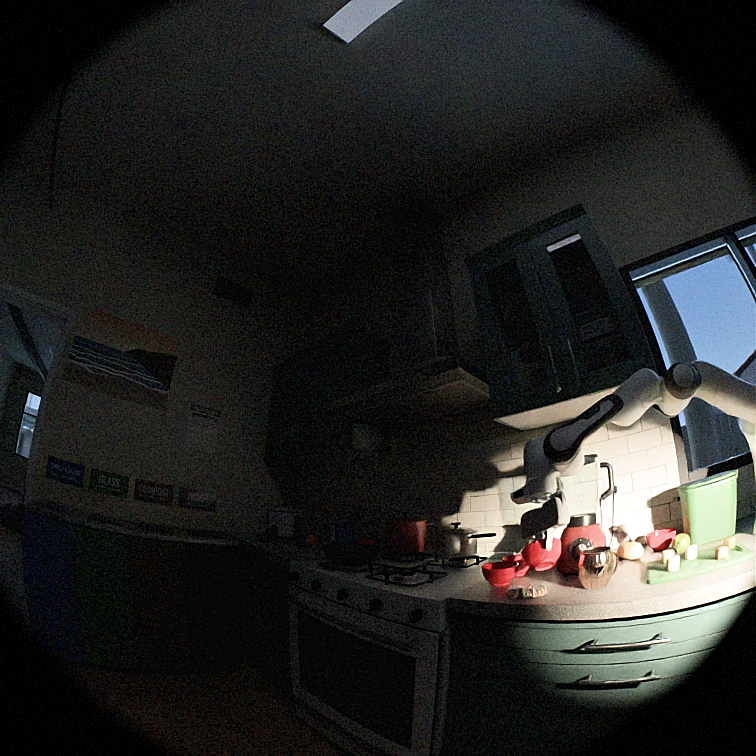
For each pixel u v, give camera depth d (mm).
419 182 1882
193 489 1826
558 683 413
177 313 2083
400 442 1825
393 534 1315
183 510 1729
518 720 412
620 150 1131
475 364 1606
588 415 679
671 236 914
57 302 1369
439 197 1993
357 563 1113
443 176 1821
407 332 1680
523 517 771
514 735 383
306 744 655
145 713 529
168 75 942
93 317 1573
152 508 1581
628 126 1076
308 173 1809
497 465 1343
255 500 2158
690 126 724
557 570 739
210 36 793
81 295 1519
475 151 1608
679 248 878
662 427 849
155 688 757
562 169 1433
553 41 780
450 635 665
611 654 363
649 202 1004
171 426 1864
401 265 1885
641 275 1075
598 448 1030
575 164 1366
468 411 1559
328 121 1451
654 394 634
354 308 2580
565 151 1429
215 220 2113
